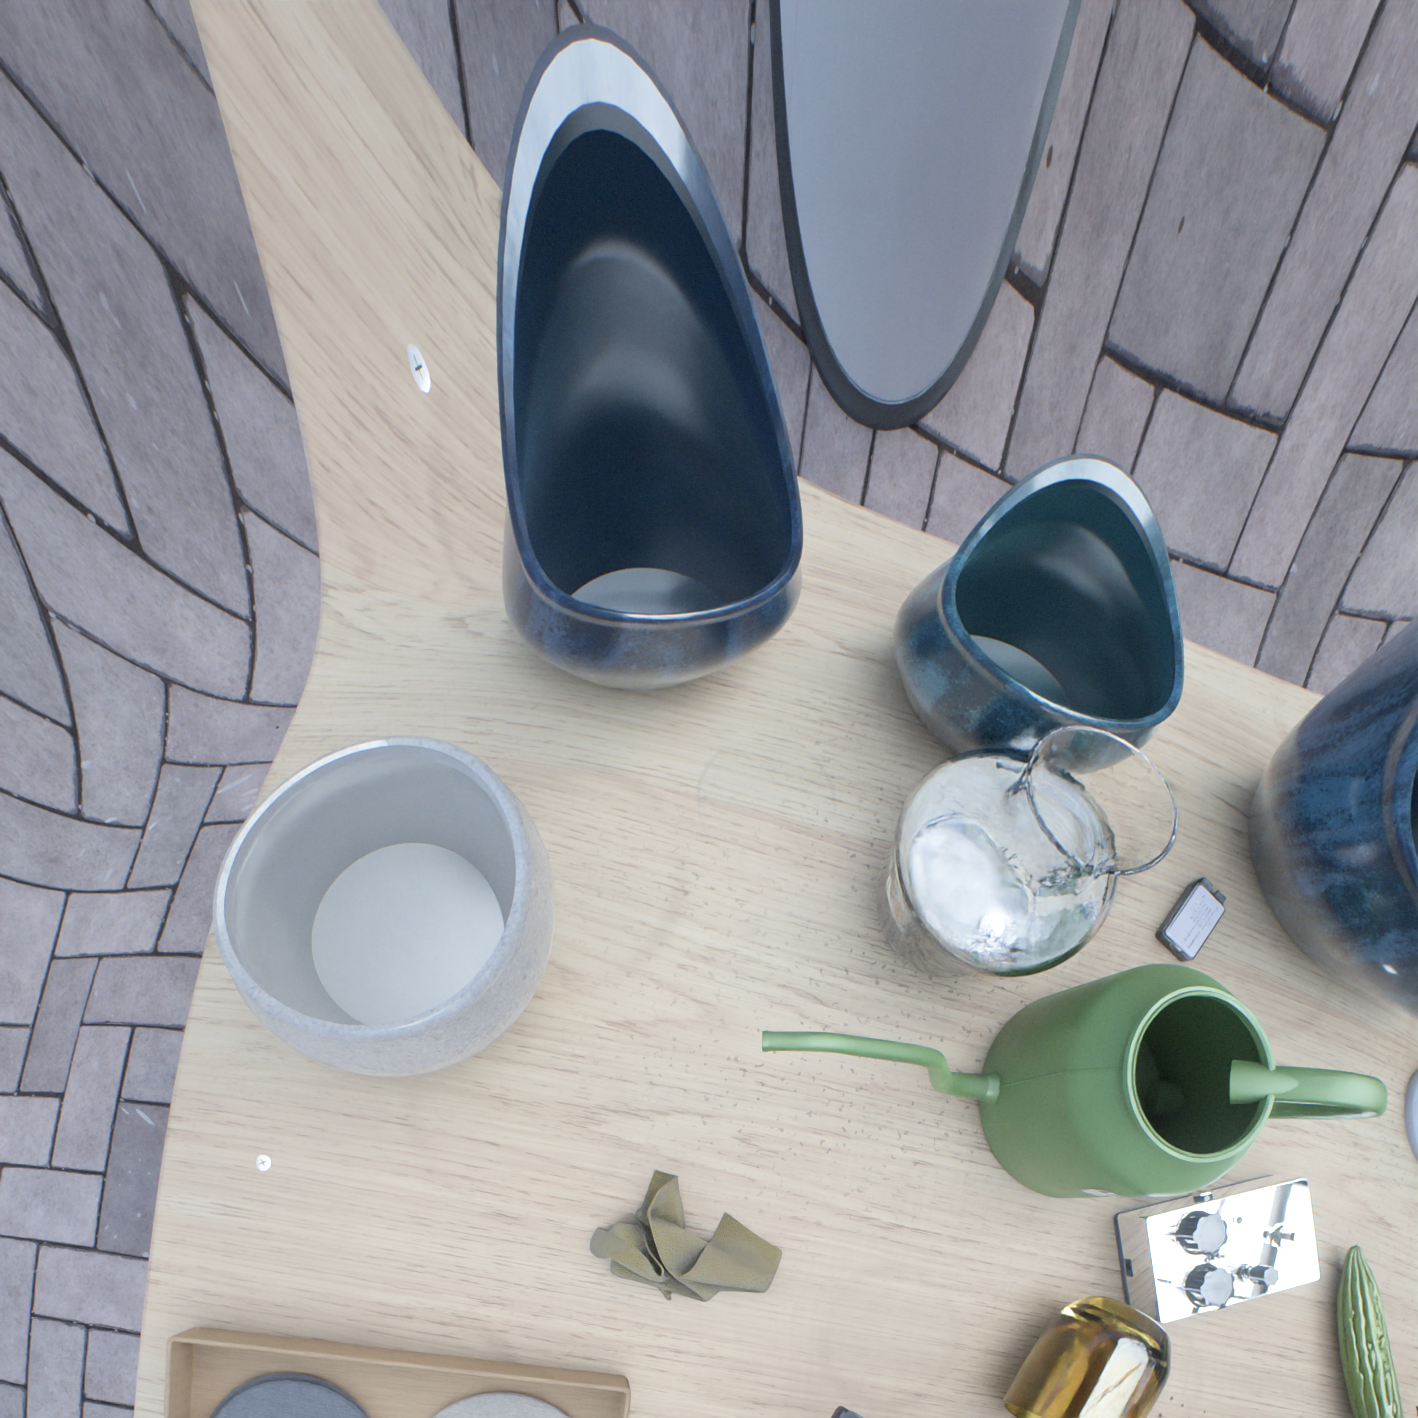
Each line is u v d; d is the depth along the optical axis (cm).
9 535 113.8
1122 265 128.6
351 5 47.5
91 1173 130.7
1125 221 128.1
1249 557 137.4
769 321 121.5
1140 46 126.5
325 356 47.8
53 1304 132.8
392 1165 57.1
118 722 116.7
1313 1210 67.1
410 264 48.0
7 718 115.5
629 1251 57.8
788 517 41.0
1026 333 127.3
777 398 39.5
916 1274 63.4
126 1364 136.5
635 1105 58.6
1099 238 127.7
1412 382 138.0
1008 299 126.4
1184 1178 51.5
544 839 54.9
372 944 53.7
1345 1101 48.1
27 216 112.4
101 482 114.0
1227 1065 55.6
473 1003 45.0
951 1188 62.7
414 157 47.9
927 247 115.4
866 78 111.4
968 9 108.5
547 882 46.6
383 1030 43.1
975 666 44.7
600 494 45.9
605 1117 58.5
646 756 54.8
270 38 47.2
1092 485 42.7
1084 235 127.3
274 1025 45.3
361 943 53.6
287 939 51.0
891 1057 45.3
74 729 116.5
